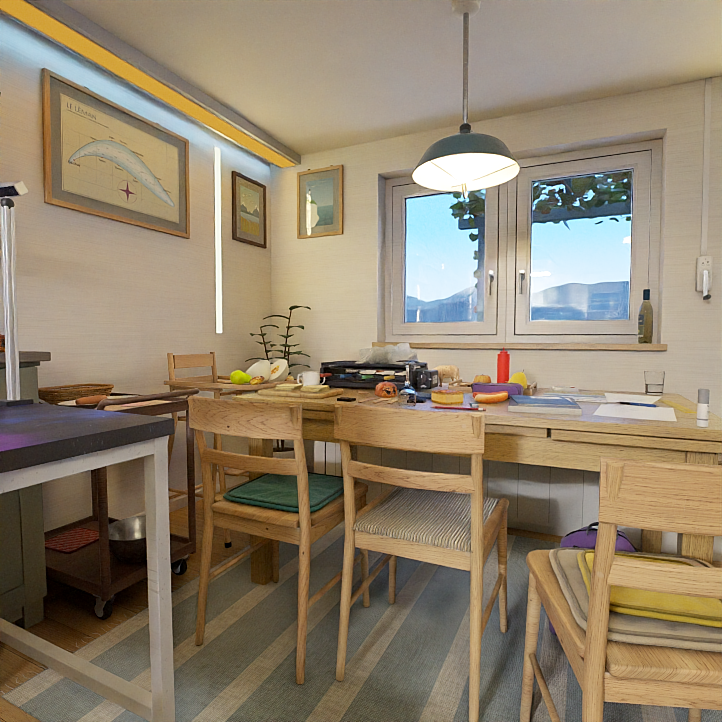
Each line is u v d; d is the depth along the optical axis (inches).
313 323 128.34
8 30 70.79
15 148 72.39
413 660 54.70
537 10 70.29
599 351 98.45
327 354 126.89
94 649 56.17
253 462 52.03
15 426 32.59
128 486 92.69
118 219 88.22
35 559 60.31
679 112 90.30
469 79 89.58
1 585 56.94
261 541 68.44
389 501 62.14
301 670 50.70
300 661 50.73
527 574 74.95
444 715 46.52
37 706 47.11
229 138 110.43
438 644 57.61
